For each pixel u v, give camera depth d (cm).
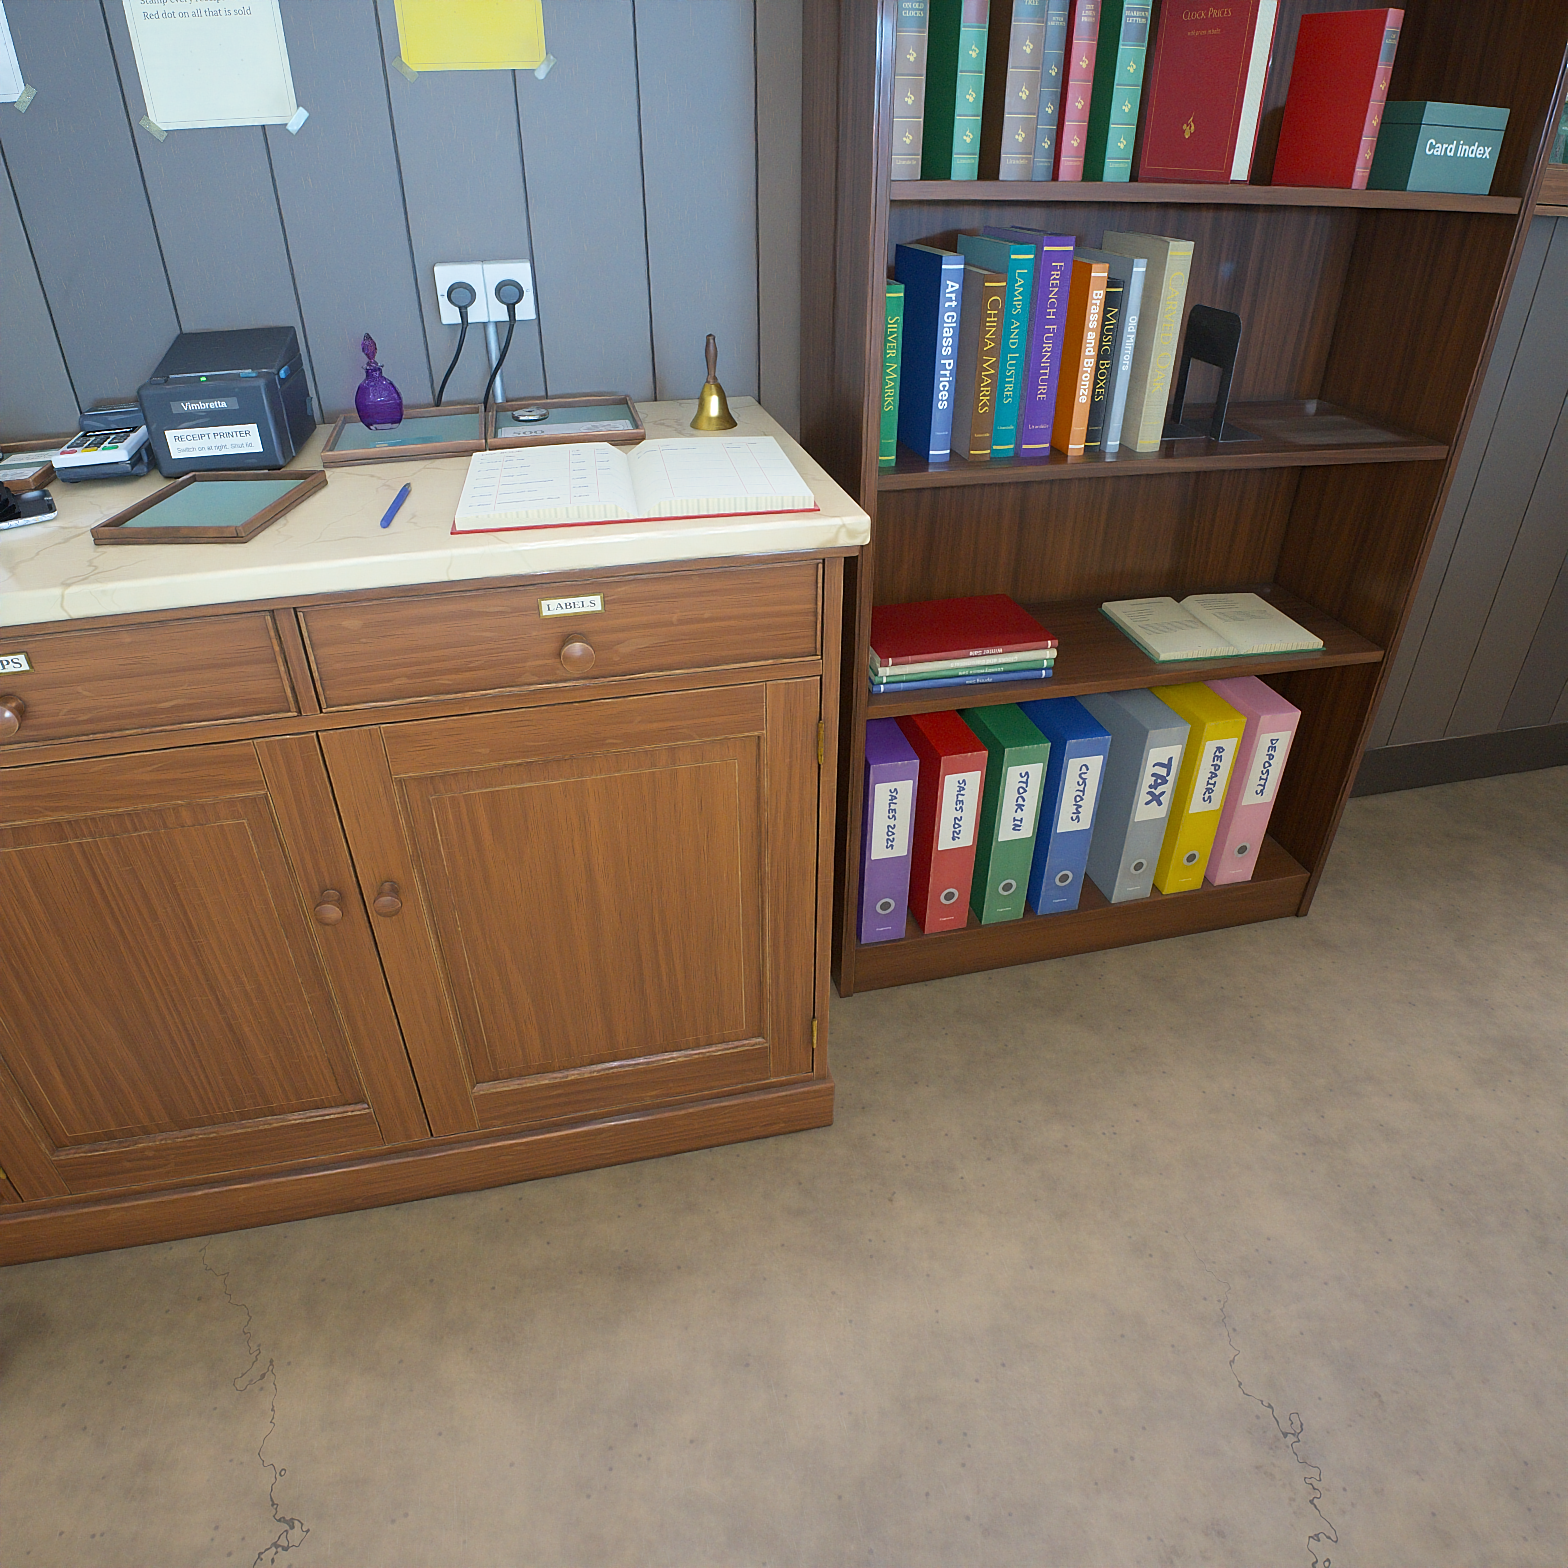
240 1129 126.0
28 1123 118.0
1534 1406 112.7
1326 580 169.4
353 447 120.7
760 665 108.3
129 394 129.4
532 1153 138.0
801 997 135.3
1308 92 121.6
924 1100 153.1
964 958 173.7
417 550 92.1
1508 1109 149.4
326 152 120.7
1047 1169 142.5
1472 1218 134.1
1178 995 171.1
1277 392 163.1
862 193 110.3
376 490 108.0
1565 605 206.4
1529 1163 141.2
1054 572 171.6
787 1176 141.9
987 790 161.5
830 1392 116.8
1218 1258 130.4
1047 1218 135.9
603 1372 118.7
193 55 112.2
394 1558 101.6
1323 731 174.9
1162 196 114.8
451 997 122.7
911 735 162.3
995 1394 116.4
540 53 120.2
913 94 106.9
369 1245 132.5
